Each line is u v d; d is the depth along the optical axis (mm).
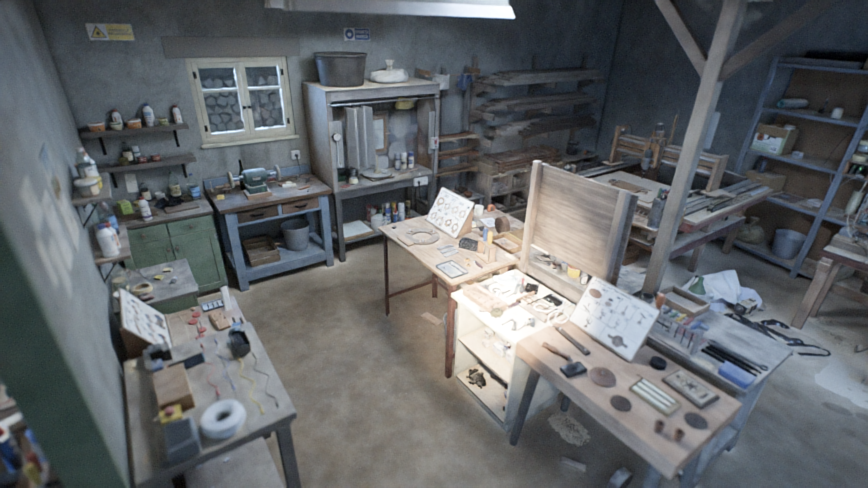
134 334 2258
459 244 3361
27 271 1236
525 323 2661
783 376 3508
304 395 3197
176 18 3717
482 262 3192
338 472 2665
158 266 3094
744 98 5437
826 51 4516
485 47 5628
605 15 6649
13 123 1579
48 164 1971
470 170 5853
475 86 5649
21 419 1940
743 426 2795
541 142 6939
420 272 4792
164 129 3793
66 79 3472
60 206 1957
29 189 1521
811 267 4725
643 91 6723
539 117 6693
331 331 3854
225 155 4358
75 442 1468
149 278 2952
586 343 2508
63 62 3424
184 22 3759
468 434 2935
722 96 5672
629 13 6708
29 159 1657
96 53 3513
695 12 5799
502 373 2825
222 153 4335
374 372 3424
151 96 3828
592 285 2632
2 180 1257
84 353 1607
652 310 2362
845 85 4512
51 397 1371
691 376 2294
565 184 2901
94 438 1499
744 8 2193
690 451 1888
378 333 3847
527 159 6171
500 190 6044
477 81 5639
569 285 3073
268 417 1962
